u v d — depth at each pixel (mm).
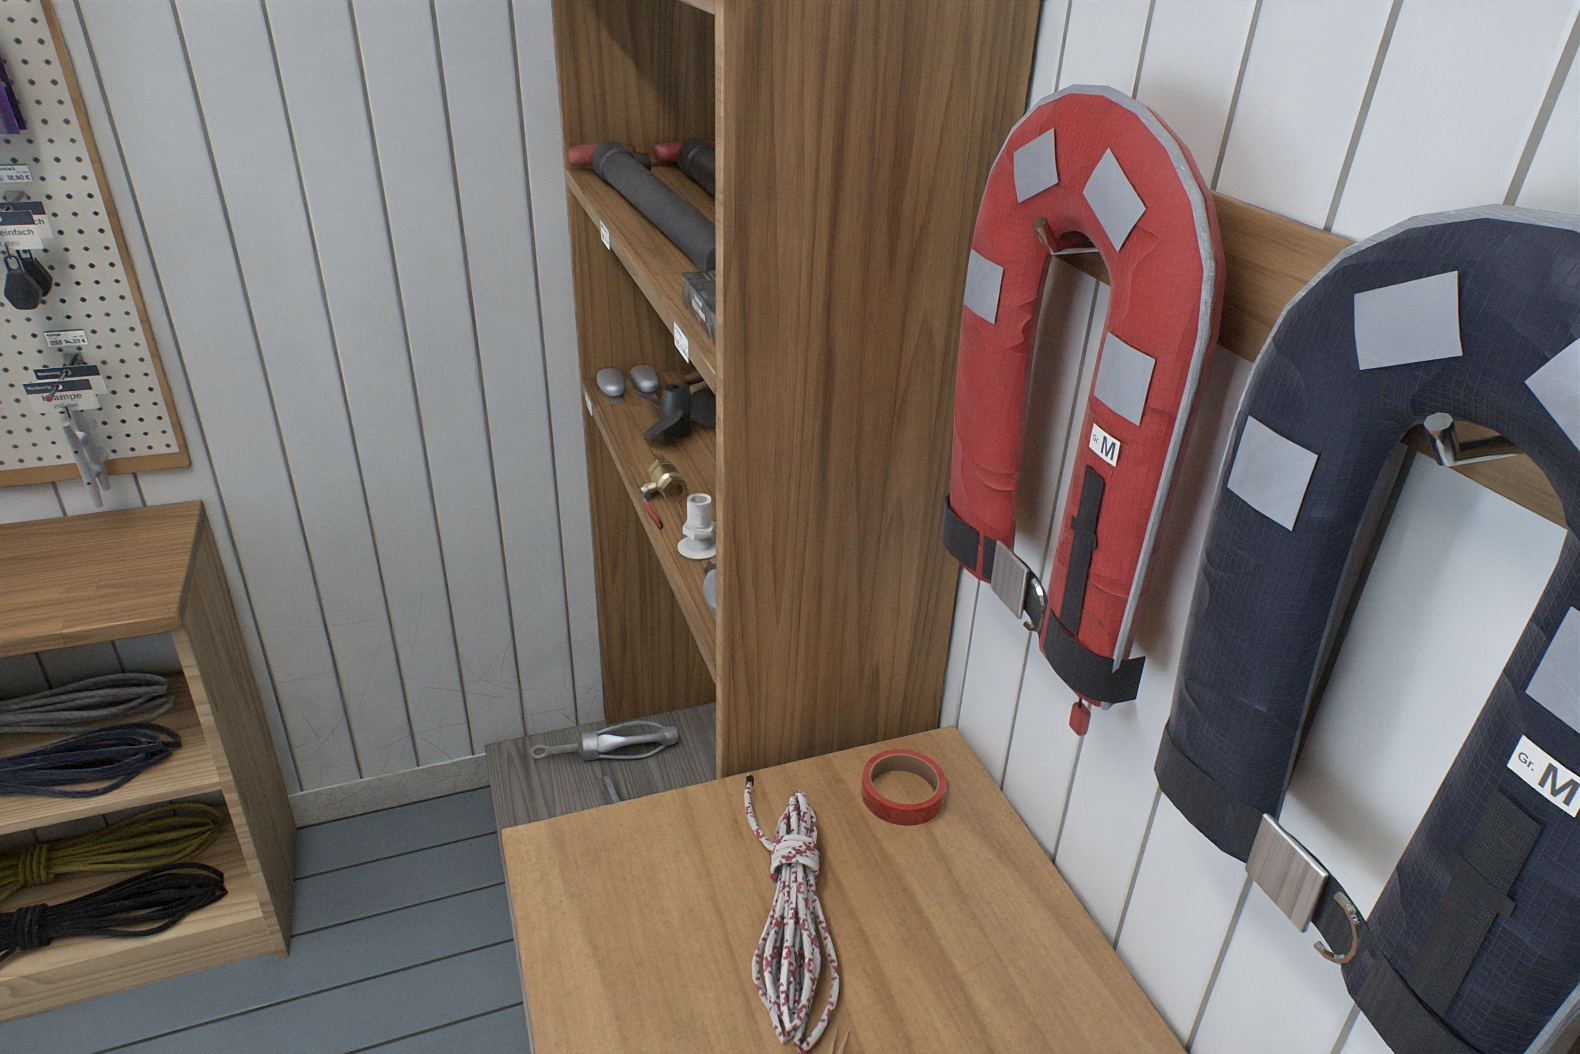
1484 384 511
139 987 1905
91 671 1912
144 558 1660
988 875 1121
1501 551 614
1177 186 700
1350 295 576
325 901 2070
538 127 1712
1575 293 467
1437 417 511
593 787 2187
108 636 1524
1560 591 494
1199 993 944
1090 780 1058
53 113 1477
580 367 1911
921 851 1145
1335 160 681
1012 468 972
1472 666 642
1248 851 736
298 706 2091
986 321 935
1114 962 1037
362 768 2216
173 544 1697
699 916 1063
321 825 2233
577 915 1059
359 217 1688
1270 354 640
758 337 1006
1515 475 586
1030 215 853
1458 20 594
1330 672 747
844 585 1199
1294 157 711
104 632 1519
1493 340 502
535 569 2120
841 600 1209
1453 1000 585
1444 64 605
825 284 1003
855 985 1003
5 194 1502
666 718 2375
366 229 1700
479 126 1682
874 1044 953
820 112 920
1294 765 793
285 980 1923
